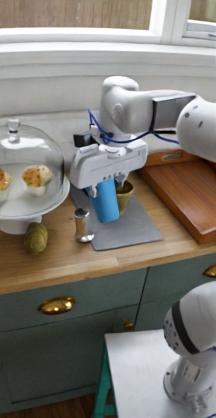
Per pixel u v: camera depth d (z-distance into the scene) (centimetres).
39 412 133.4
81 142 81.7
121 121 63.0
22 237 93.4
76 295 92.2
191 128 51.0
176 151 129.6
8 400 115.5
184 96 61.8
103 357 93.9
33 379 113.0
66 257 89.0
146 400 77.1
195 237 97.9
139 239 96.2
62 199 89.0
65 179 97.1
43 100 105.9
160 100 61.4
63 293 90.0
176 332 59.1
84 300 94.5
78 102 110.0
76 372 118.9
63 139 114.7
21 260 86.7
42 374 112.7
